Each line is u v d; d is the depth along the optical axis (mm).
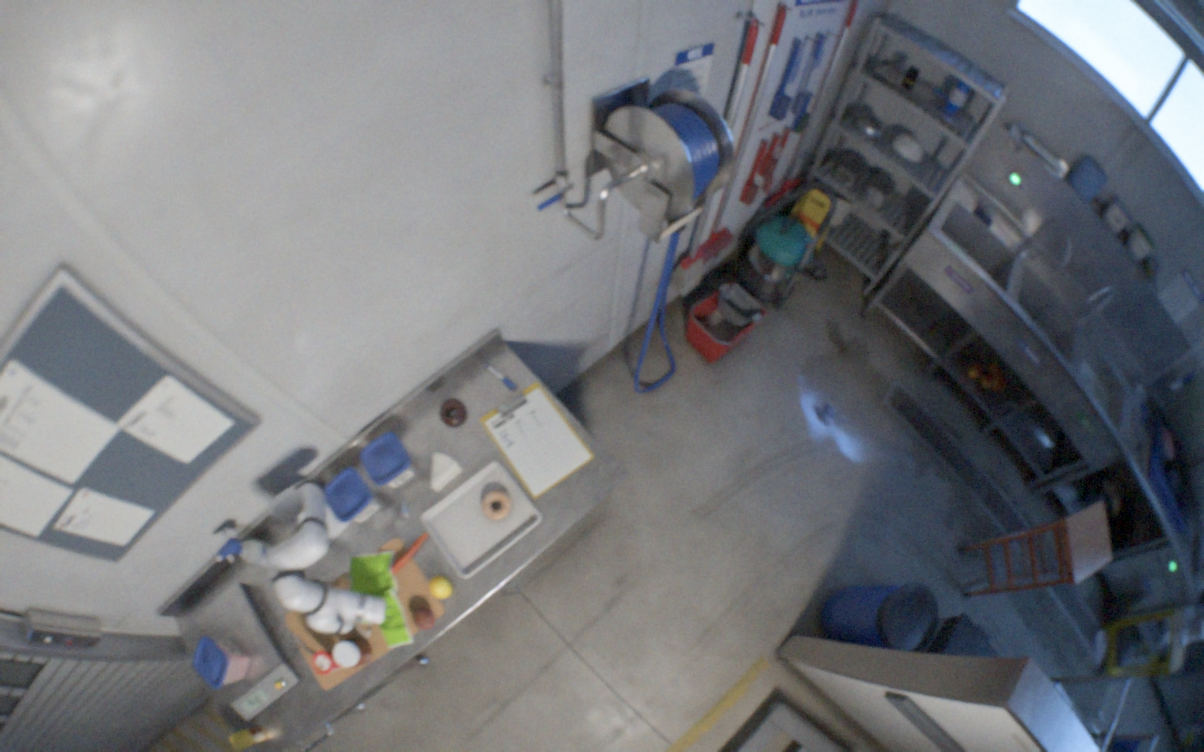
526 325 1601
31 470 406
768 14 1148
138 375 569
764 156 2009
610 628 1884
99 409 519
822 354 2567
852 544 2038
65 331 398
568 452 1357
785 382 2476
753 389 2454
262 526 1162
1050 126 1345
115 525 658
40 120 215
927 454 2257
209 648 845
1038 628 1650
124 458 617
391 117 690
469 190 965
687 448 2296
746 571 2000
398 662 1053
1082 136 1197
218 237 586
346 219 778
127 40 262
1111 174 1143
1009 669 587
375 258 904
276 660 961
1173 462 1130
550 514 1273
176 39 321
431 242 996
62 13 151
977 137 1499
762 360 2541
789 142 2111
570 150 1101
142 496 703
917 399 2428
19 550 411
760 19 1146
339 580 1149
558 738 1629
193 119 424
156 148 403
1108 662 1275
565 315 1766
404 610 1123
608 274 1779
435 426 1392
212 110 440
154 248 495
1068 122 1230
